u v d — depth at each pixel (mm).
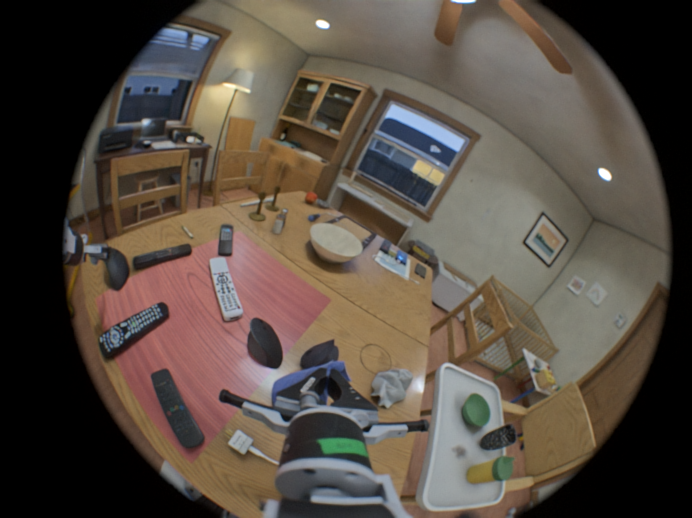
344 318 573
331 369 200
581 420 188
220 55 934
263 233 716
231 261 518
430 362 1523
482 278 2428
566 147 1030
